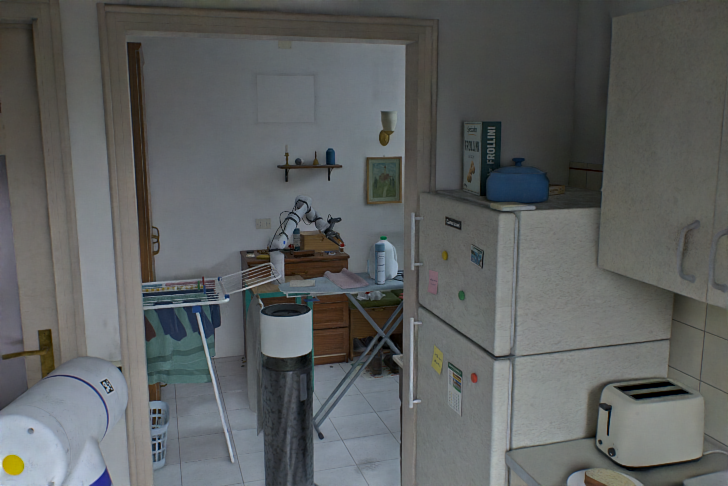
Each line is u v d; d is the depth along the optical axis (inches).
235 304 206.38
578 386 77.94
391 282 154.77
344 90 205.18
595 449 75.64
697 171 60.03
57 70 77.62
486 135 84.87
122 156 81.64
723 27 56.48
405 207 98.50
